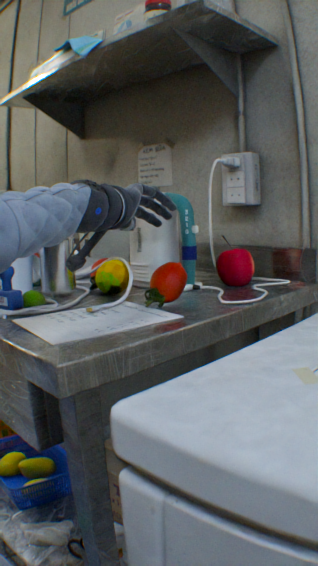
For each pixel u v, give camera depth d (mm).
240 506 243
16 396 528
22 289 773
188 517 287
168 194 815
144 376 633
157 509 313
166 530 308
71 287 779
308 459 232
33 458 1219
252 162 922
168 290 664
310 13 769
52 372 427
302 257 854
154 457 298
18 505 1026
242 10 896
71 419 475
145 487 324
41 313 650
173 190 1142
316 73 800
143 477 334
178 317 597
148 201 757
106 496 506
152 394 348
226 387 356
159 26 763
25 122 1694
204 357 733
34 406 501
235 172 942
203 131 1045
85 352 461
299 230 894
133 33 799
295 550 221
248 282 831
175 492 310
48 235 424
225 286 840
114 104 1273
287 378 366
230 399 331
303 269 855
